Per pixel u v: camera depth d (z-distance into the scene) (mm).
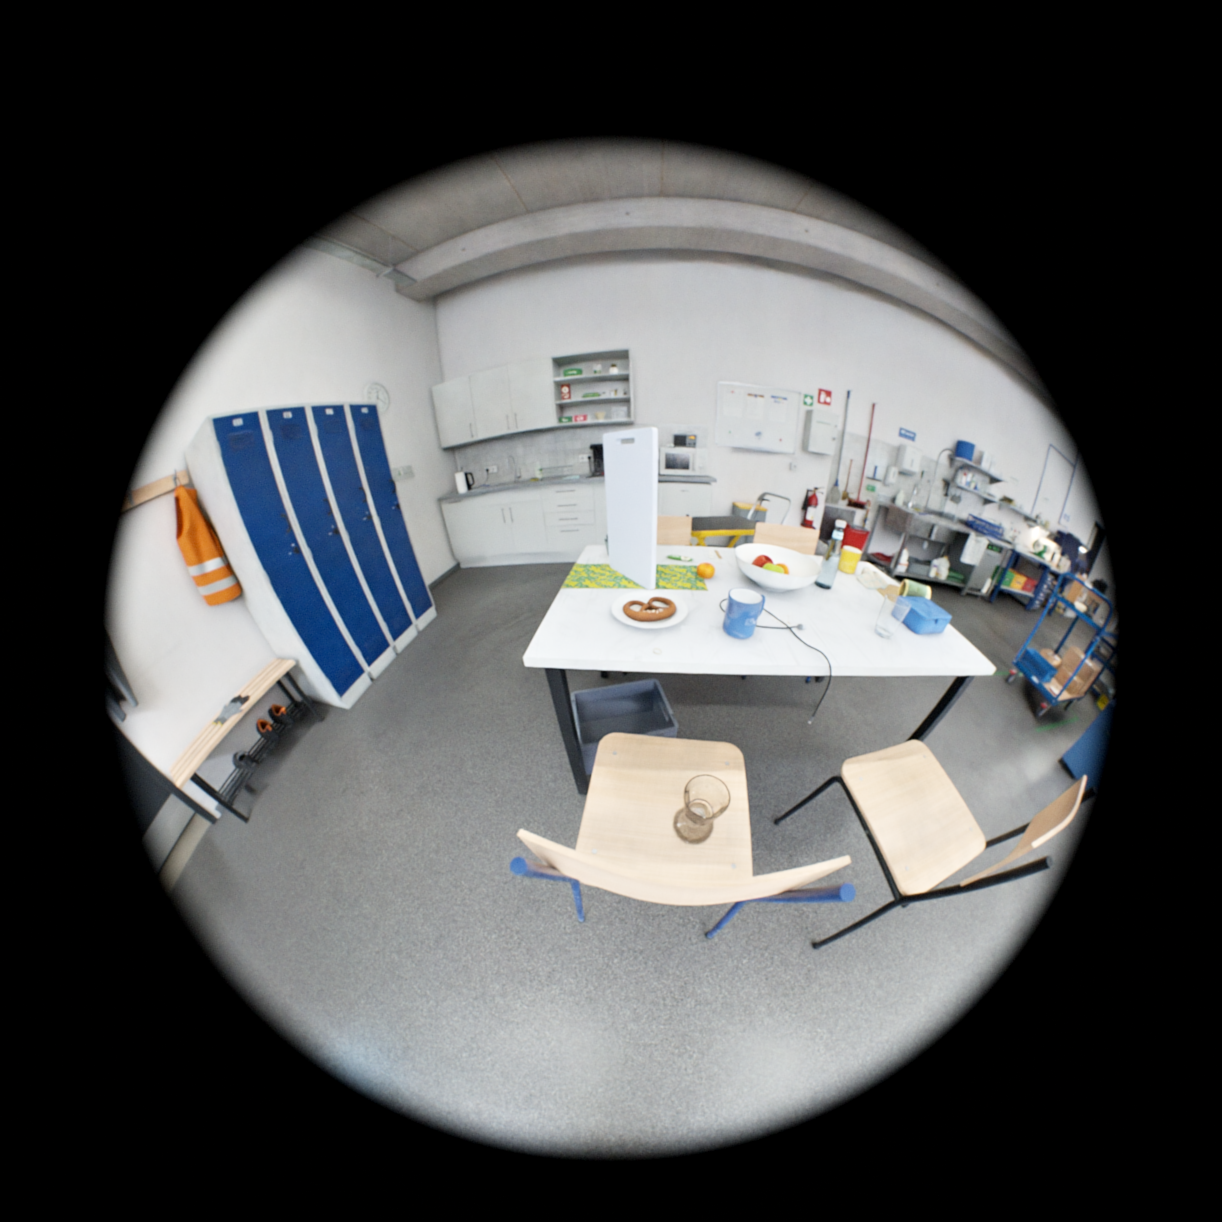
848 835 820
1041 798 540
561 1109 243
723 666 585
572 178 628
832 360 1855
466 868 839
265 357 654
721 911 708
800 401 2222
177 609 602
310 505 1086
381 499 1606
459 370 2349
